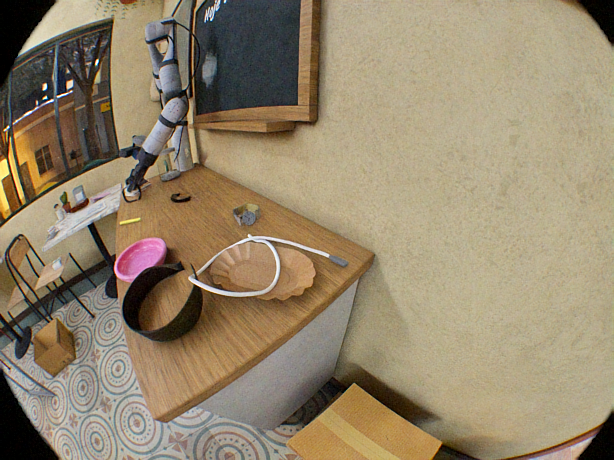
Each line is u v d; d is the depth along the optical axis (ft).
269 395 1.194
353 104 0.963
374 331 1.595
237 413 0.956
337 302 1.305
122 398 1.773
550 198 0.474
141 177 1.845
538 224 0.546
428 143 0.799
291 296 0.977
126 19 1.906
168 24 1.030
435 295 1.065
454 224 0.855
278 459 1.701
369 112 0.927
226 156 2.216
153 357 0.596
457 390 1.140
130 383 2.107
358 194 1.193
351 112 0.993
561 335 0.480
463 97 0.597
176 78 1.450
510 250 0.678
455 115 0.658
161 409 0.422
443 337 1.111
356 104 0.952
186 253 1.191
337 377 2.679
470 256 0.842
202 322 0.800
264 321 0.847
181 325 0.699
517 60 0.351
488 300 0.822
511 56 0.360
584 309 0.369
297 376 1.432
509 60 0.377
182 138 2.493
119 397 1.757
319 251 1.228
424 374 1.357
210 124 1.683
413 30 0.570
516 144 0.520
